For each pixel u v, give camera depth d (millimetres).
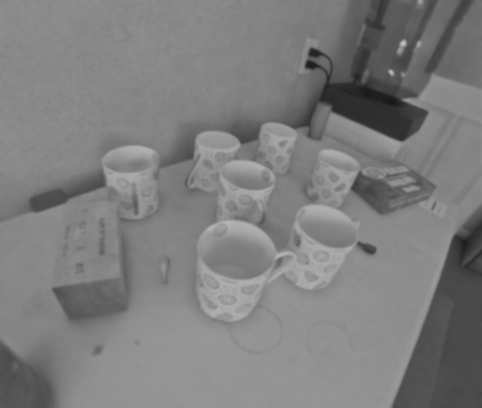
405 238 457
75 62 381
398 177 565
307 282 328
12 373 147
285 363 258
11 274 280
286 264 301
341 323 304
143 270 323
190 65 537
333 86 846
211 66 576
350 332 296
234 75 638
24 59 333
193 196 459
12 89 340
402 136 732
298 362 260
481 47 1505
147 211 392
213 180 461
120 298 261
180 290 310
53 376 212
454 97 1500
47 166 434
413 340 297
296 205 485
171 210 421
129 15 398
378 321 312
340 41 888
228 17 531
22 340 229
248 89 701
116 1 373
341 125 853
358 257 401
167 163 641
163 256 291
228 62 603
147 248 352
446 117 1571
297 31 706
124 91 467
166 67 501
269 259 285
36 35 328
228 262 337
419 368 281
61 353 227
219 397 223
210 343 264
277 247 394
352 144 848
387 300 340
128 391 214
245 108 734
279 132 533
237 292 246
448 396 989
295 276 333
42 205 375
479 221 1815
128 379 222
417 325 314
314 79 902
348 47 950
